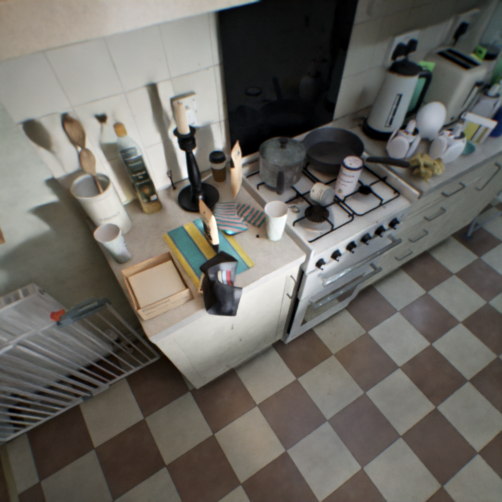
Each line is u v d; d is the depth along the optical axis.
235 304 0.820
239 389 1.604
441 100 1.144
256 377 1.636
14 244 0.906
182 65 0.777
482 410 1.558
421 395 1.593
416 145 1.069
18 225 0.869
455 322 1.805
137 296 0.790
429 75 1.029
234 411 1.549
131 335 1.659
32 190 0.817
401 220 1.134
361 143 1.092
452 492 1.380
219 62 0.821
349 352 1.709
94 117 0.759
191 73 0.804
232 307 0.822
